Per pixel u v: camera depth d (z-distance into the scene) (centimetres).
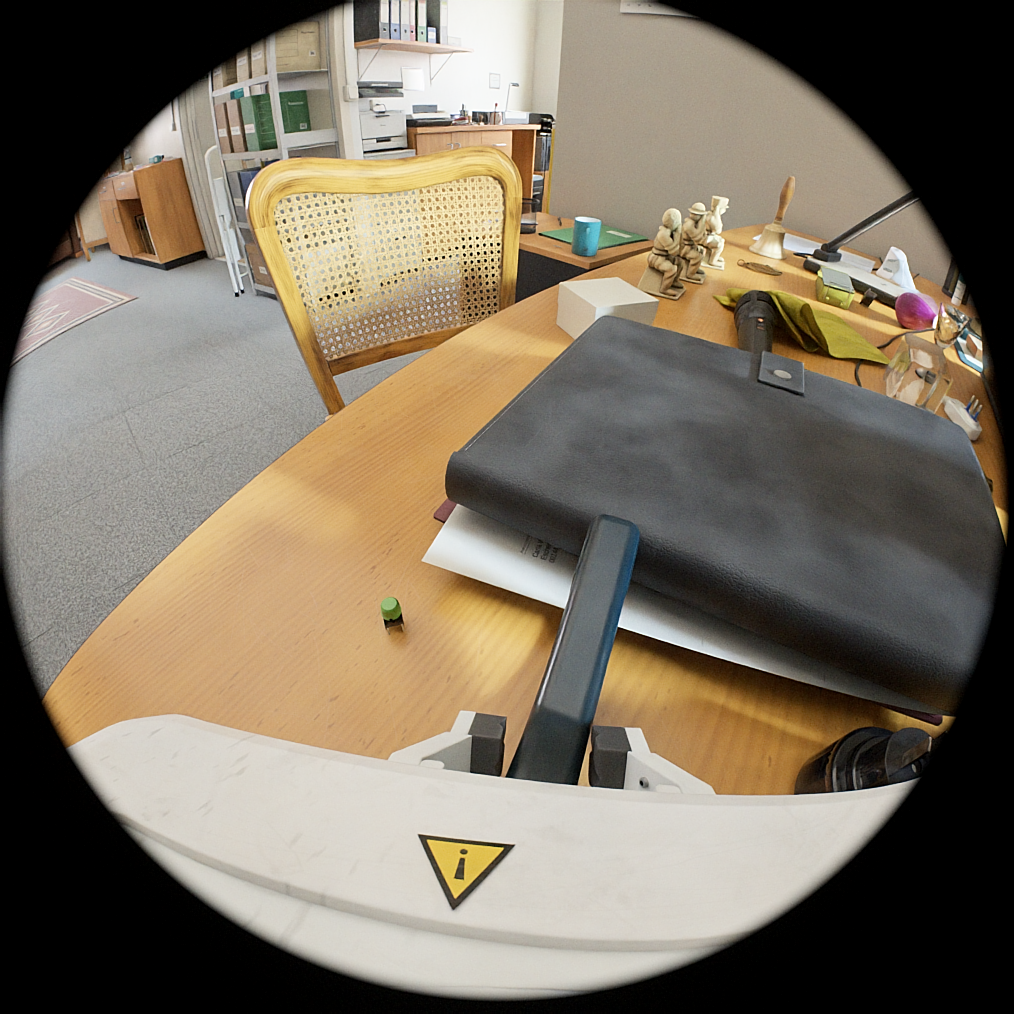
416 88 288.2
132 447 150.8
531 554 24.2
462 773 8.7
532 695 21.2
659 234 58.6
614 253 129.7
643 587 22.9
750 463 23.7
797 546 19.3
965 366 54.5
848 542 19.5
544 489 21.6
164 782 6.9
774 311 49.6
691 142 122.9
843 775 15.3
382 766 8.6
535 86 387.6
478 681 21.6
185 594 24.4
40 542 116.0
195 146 275.9
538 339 50.3
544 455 23.6
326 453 34.3
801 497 21.8
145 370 193.7
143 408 169.8
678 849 6.5
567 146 152.2
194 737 8.6
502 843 6.6
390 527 28.9
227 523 28.6
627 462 23.4
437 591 25.4
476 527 25.6
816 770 16.7
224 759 8.0
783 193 79.5
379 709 20.4
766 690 21.4
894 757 13.7
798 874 5.6
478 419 38.2
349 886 5.5
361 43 222.7
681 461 23.6
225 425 161.4
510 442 24.4
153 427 160.0
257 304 252.0
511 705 20.8
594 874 6.0
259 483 31.6
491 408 39.6
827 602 17.1
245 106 179.1
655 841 6.7
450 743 11.2
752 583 18.1
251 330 224.4
